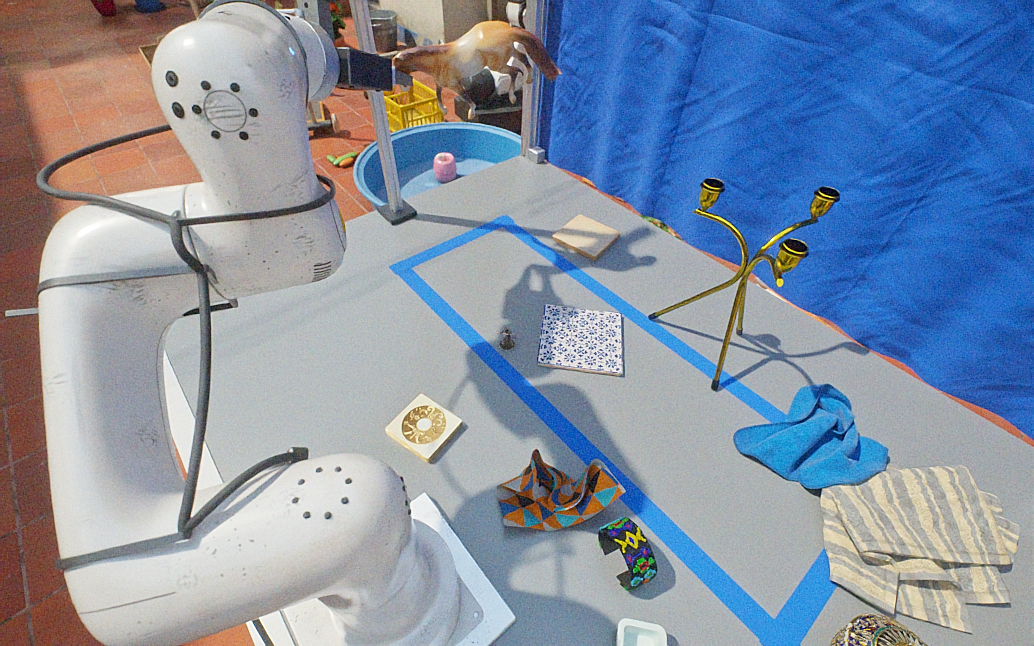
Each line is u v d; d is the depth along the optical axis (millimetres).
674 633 473
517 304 789
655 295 816
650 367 706
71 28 4168
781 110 690
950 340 659
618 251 897
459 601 458
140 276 269
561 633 470
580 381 684
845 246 704
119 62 3655
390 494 276
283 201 285
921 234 629
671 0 743
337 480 266
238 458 586
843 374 709
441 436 602
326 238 311
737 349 736
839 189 678
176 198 286
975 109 536
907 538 505
